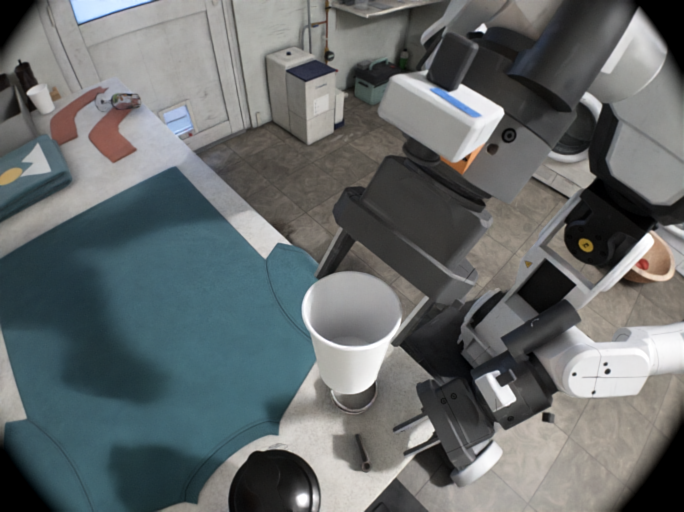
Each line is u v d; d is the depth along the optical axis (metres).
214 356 0.590
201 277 0.692
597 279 1.711
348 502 0.463
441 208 0.216
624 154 0.453
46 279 0.674
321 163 2.239
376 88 2.623
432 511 1.083
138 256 0.720
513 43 0.173
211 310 0.646
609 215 0.550
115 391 0.542
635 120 0.406
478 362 1.075
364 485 0.477
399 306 0.266
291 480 0.314
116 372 0.562
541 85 0.146
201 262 0.715
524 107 0.170
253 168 2.189
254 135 2.421
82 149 0.970
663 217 0.454
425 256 0.226
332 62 2.603
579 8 0.130
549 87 0.144
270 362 0.587
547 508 1.070
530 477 1.142
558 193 2.133
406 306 1.590
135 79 1.744
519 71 0.155
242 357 0.591
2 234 0.754
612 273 0.595
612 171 0.483
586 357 0.349
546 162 2.068
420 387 0.468
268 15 2.000
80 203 0.824
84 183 0.873
